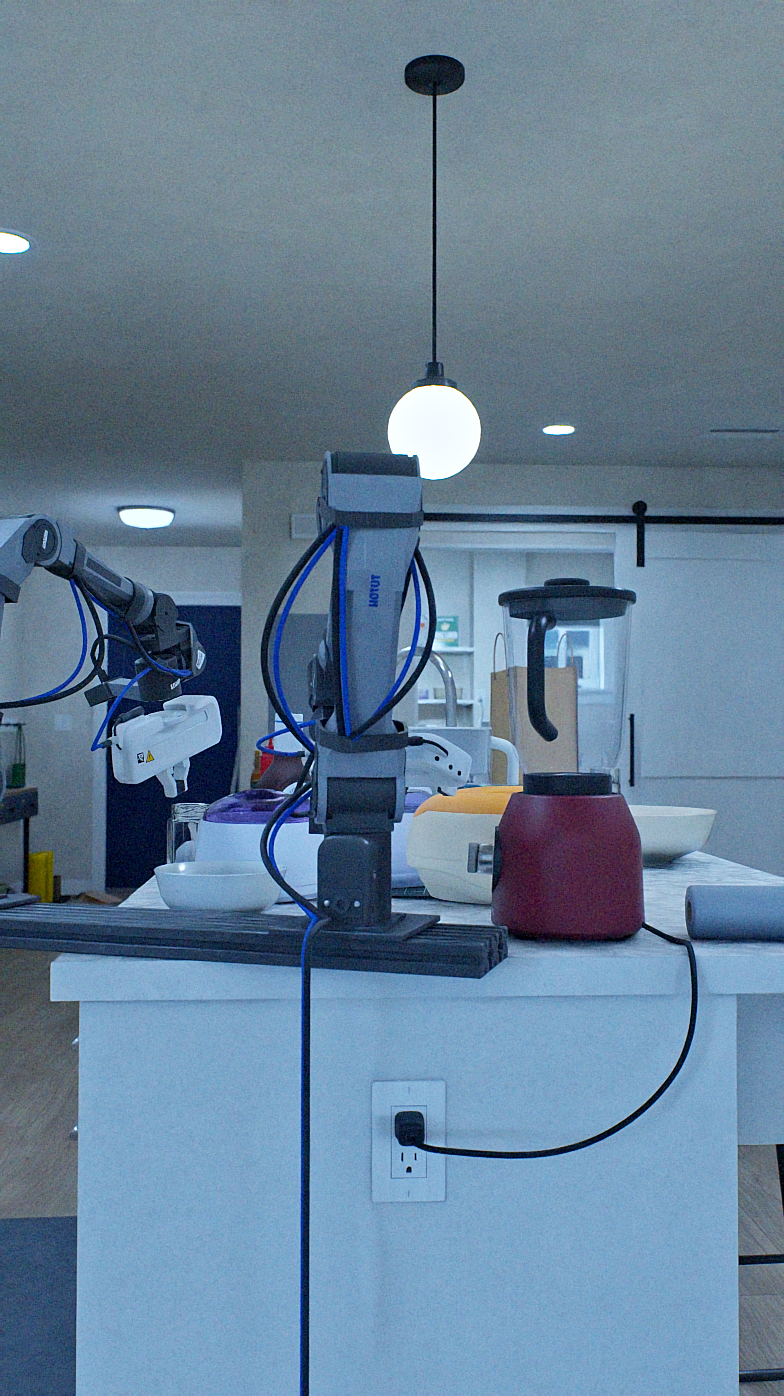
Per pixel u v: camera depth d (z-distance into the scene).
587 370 4.393
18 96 2.508
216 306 3.740
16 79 2.443
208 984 1.140
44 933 1.192
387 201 3.000
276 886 1.354
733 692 5.907
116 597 1.539
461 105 2.541
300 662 5.832
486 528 5.890
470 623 8.652
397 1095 1.154
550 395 4.718
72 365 4.343
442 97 2.509
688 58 2.363
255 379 4.512
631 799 5.855
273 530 5.847
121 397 4.757
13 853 8.249
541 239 3.229
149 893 1.618
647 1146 1.172
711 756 5.884
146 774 1.590
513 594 1.273
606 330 3.957
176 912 1.239
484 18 2.232
